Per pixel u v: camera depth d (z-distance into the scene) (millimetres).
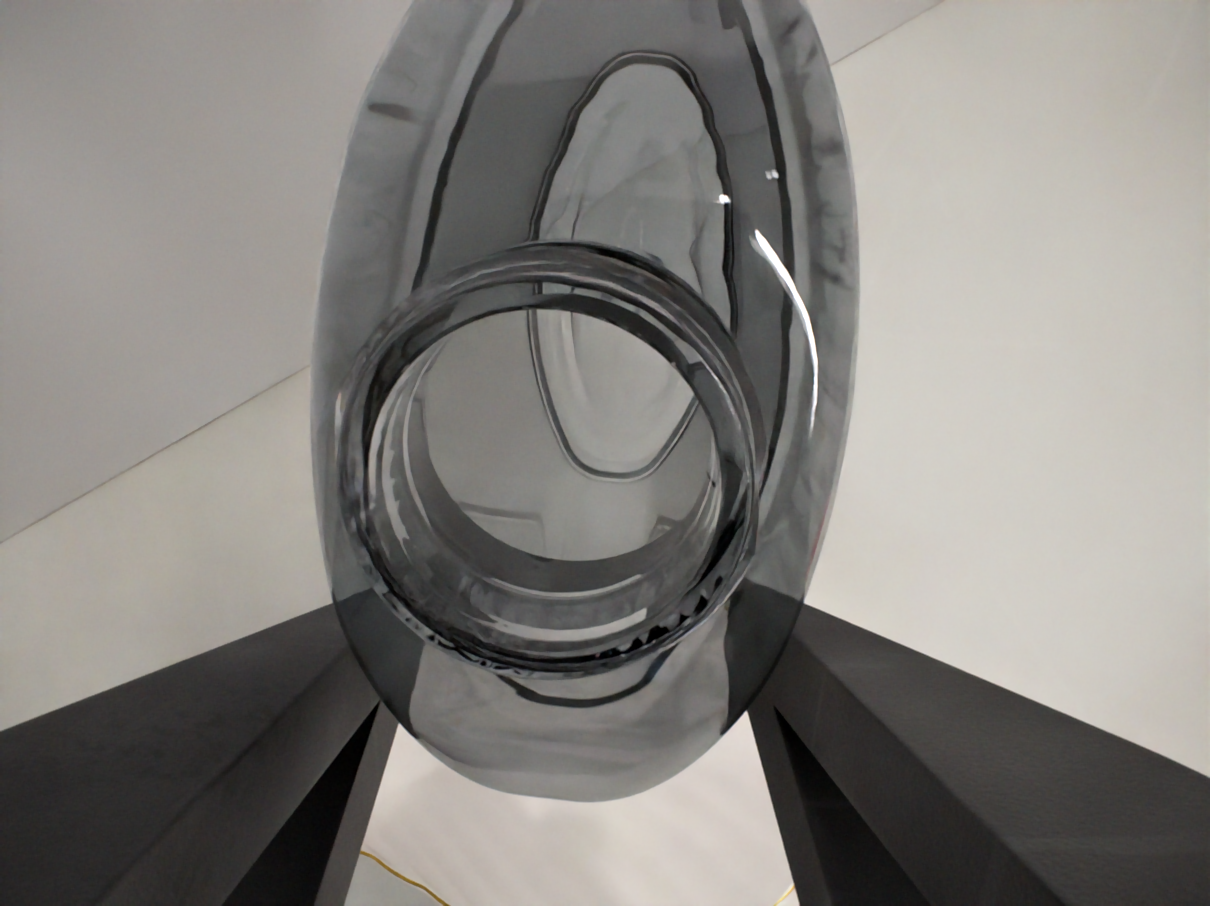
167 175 282
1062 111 444
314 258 355
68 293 300
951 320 420
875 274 425
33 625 392
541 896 337
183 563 398
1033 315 420
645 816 356
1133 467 402
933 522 398
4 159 247
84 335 321
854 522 398
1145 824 64
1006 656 384
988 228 430
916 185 436
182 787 66
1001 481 402
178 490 405
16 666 388
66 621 392
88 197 273
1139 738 376
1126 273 424
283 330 384
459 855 341
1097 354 415
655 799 358
